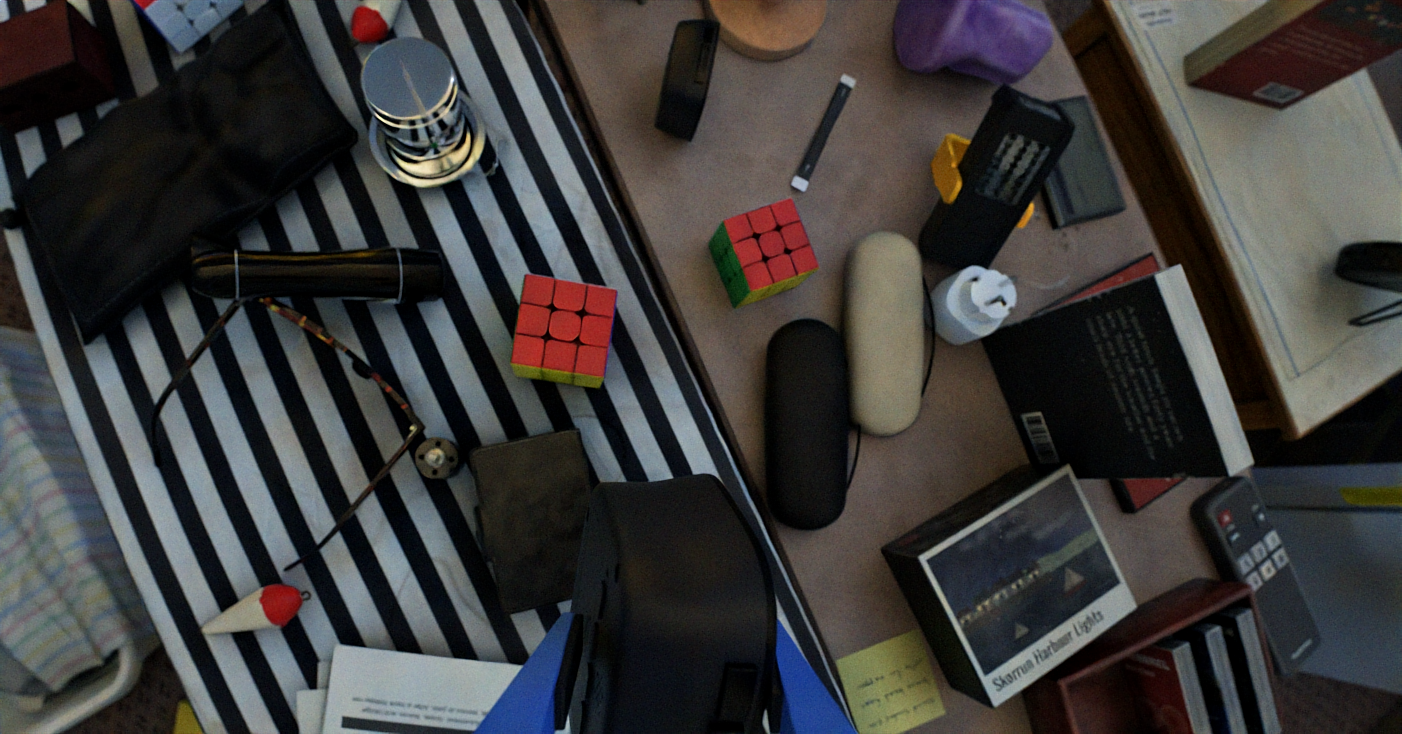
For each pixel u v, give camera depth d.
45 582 0.975
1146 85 0.702
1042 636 0.555
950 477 0.621
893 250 0.588
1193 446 0.459
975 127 0.657
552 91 0.531
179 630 0.451
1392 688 1.100
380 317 0.493
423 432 0.492
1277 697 0.595
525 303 0.456
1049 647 0.555
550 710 0.145
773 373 0.570
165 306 0.467
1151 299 0.450
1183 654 0.564
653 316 0.529
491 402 0.502
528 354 0.453
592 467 0.510
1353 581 1.036
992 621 0.548
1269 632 0.642
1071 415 0.562
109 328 0.445
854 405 0.580
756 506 0.592
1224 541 0.641
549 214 0.521
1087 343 0.518
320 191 0.493
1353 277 0.695
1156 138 0.737
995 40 0.595
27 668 1.032
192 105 0.457
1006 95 0.538
